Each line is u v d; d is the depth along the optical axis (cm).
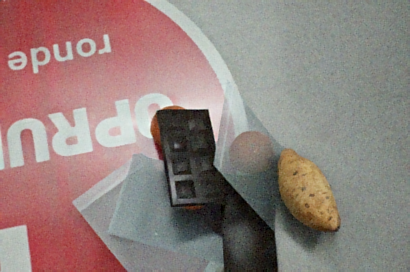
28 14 99.5
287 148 87.9
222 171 89.1
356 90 93.5
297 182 83.5
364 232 85.5
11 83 95.0
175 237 85.7
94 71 95.5
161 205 87.4
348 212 86.6
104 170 89.5
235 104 93.0
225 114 92.4
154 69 95.4
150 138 91.2
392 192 87.6
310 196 82.4
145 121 92.2
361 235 85.4
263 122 91.9
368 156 89.6
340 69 94.9
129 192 88.2
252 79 94.5
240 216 84.7
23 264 84.7
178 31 97.8
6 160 90.4
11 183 89.1
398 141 90.4
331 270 83.7
